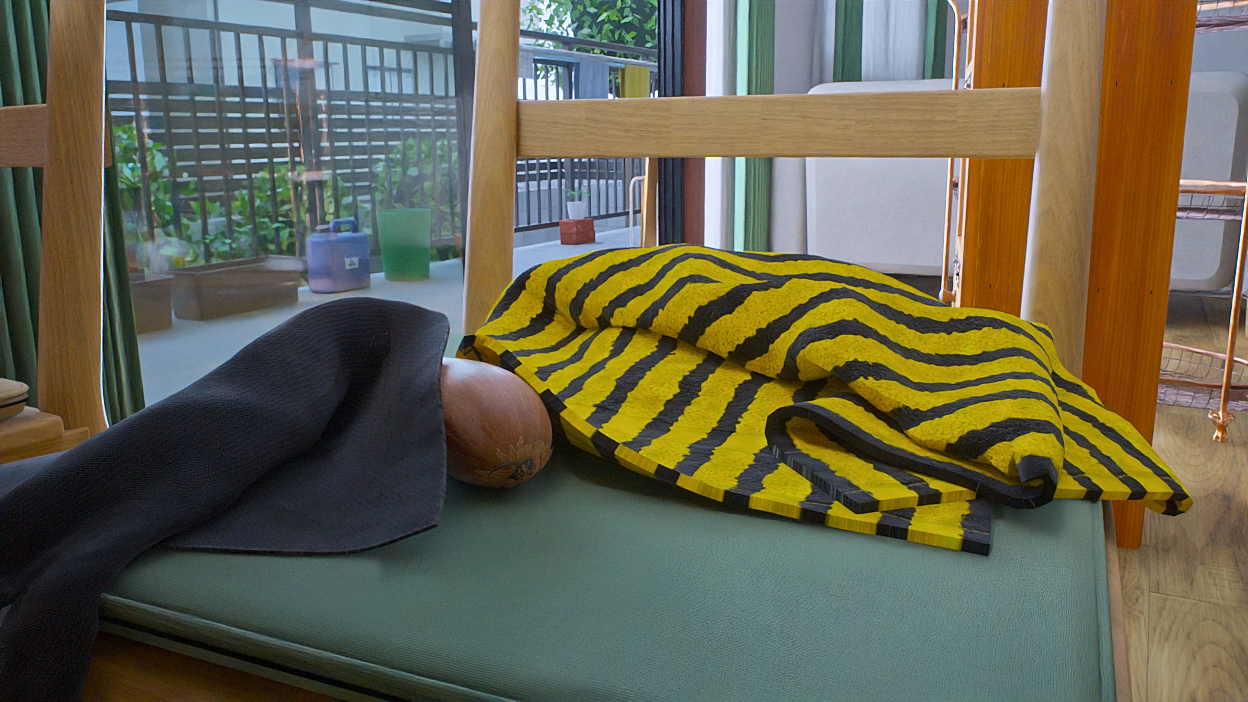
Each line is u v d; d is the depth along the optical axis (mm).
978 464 340
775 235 3243
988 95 562
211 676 277
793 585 274
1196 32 1962
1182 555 1315
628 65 5615
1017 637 249
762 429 389
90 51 554
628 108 661
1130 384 1296
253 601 276
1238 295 1739
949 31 6077
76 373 565
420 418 334
